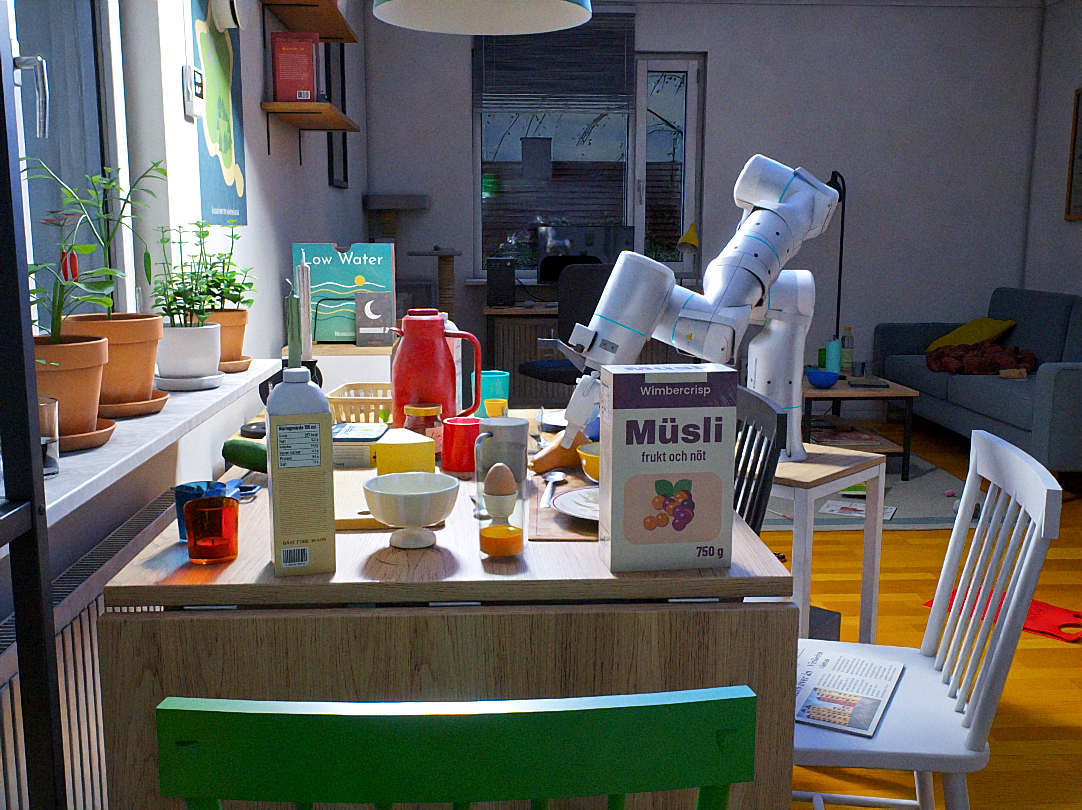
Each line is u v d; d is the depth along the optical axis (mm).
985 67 6264
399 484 1443
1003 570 1528
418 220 6231
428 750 727
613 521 1272
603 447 1304
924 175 6347
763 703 1264
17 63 1704
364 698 1237
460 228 6251
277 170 3524
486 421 1767
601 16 6069
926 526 4187
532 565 1308
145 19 2260
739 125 6242
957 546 1752
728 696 752
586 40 6086
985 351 5561
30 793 770
